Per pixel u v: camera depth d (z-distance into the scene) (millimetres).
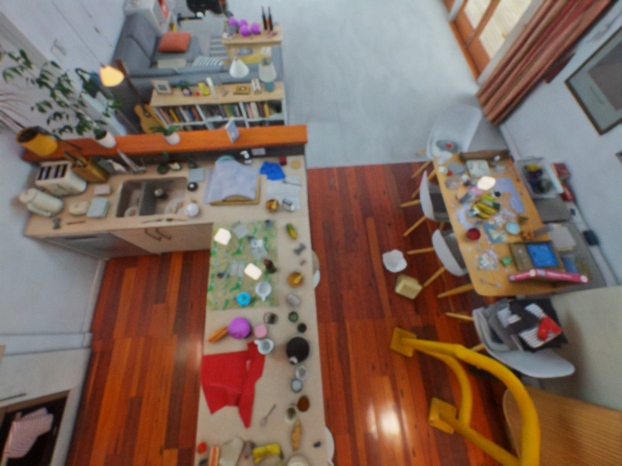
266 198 2185
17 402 1863
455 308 2679
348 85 3999
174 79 3023
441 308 2680
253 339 1751
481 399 2362
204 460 1487
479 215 2257
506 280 2049
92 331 2619
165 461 2204
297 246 2013
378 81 4029
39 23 2336
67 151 1966
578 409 1625
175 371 2471
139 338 2590
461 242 2178
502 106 3354
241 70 1600
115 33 3347
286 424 1562
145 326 2634
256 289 1819
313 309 1825
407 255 2909
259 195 2197
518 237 2192
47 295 2235
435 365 2473
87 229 2085
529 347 1800
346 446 2234
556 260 2086
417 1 4882
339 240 2987
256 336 1759
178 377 2451
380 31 4528
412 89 3953
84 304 2598
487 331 2154
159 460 2207
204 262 2896
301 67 4173
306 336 1756
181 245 2632
